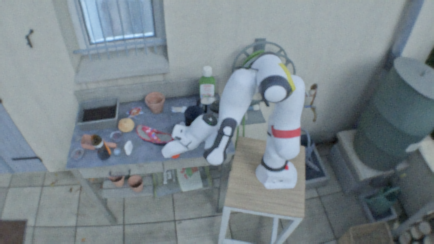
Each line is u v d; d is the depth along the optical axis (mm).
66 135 1880
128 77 1598
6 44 1242
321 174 2133
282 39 1557
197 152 1370
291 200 1251
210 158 1064
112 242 1789
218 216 1975
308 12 1431
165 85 1588
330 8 1420
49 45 1323
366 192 2081
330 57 1709
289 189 1295
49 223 1846
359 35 1590
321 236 1830
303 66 1740
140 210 1994
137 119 1529
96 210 1968
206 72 1435
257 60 917
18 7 1109
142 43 1518
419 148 1736
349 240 1603
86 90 1517
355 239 1780
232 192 1287
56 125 1787
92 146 1326
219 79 1619
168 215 1973
